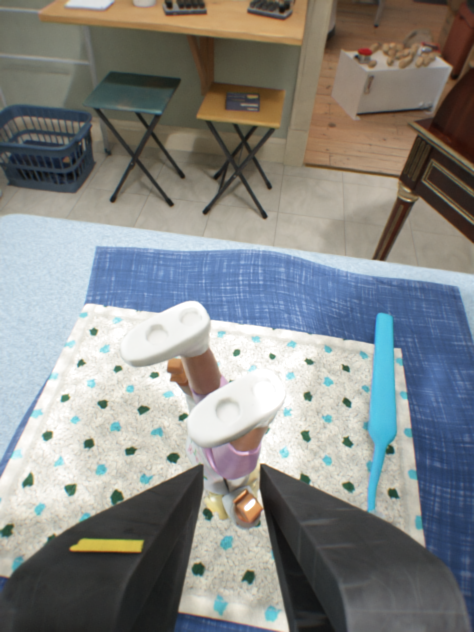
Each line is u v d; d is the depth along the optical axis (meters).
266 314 0.325
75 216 1.713
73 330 0.301
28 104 1.994
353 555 0.068
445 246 1.708
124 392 0.272
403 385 0.286
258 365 0.291
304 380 0.285
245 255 0.366
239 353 0.296
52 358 0.291
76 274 0.343
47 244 0.364
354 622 0.057
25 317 0.312
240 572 0.211
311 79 1.703
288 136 1.908
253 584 0.208
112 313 0.313
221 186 1.707
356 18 3.626
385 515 0.232
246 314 0.324
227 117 1.396
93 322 0.307
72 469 0.239
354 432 0.263
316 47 1.603
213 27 1.117
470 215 0.779
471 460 0.258
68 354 0.288
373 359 0.293
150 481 0.238
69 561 0.066
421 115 2.463
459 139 0.756
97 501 0.229
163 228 1.691
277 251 0.372
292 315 0.326
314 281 0.350
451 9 2.932
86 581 0.061
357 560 0.066
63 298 0.326
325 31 1.566
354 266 0.365
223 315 0.322
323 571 0.068
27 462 0.240
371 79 2.207
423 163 0.841
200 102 1.869
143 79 1.559
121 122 1.999
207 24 1.131
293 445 0.255
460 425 0.273
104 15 1.145
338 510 0.089
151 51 1.719
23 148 1.623
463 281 0.360
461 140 0.753
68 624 0.057
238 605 0.202
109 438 0.252
